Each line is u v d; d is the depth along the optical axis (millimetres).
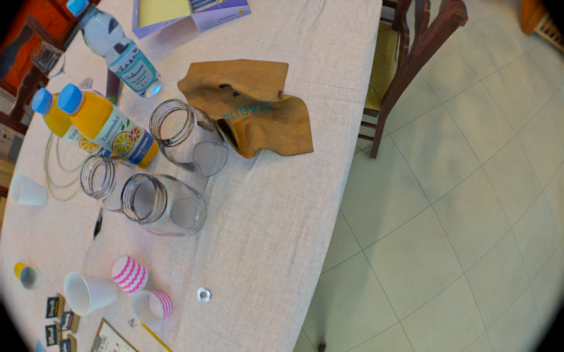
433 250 1133
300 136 512
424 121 1297
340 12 592
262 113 546
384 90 861
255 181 512
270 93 487
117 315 468
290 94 550
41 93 322
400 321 1065
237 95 561
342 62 544
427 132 1281
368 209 1220
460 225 1144
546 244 1021
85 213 537
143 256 498
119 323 463
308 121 521
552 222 1045
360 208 1225
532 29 1306
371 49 536
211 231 498
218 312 455
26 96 768
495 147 1215
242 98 560
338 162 483
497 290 1020
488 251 1086
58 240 528
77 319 460
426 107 1315
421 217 1181
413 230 1170
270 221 485
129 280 422
